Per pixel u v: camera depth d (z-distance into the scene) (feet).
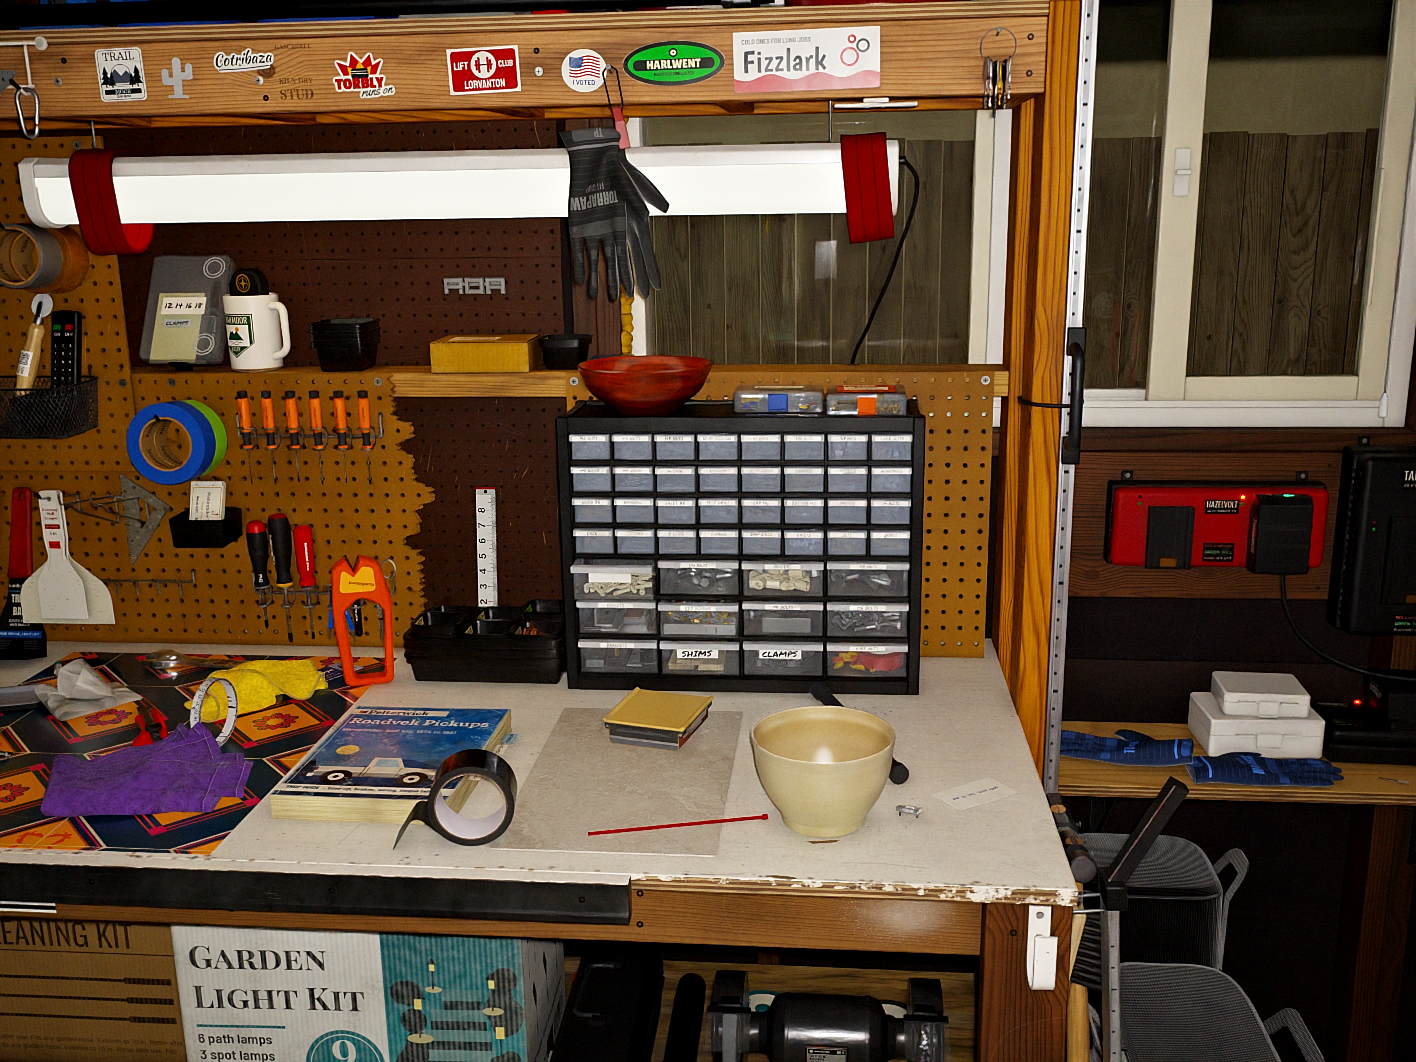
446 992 6.050
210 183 5.958
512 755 5.559
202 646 6.998
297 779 5.131
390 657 6.379
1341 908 7.484
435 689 6.326
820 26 5.287
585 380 5.992
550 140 6.601
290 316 6.953
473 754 4.810
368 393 6.607
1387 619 6.448
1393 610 6.434
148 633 7.050
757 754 4.798
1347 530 6.489
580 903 4.537
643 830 4.866
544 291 6.788
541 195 5.843
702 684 6.230
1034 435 5.598
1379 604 6.434
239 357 6.677
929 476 6.430
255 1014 6.148
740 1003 6.003
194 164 5.945
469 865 4.645
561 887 4.529
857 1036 6.029
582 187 5.405
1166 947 6.510
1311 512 6.268
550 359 6.587
